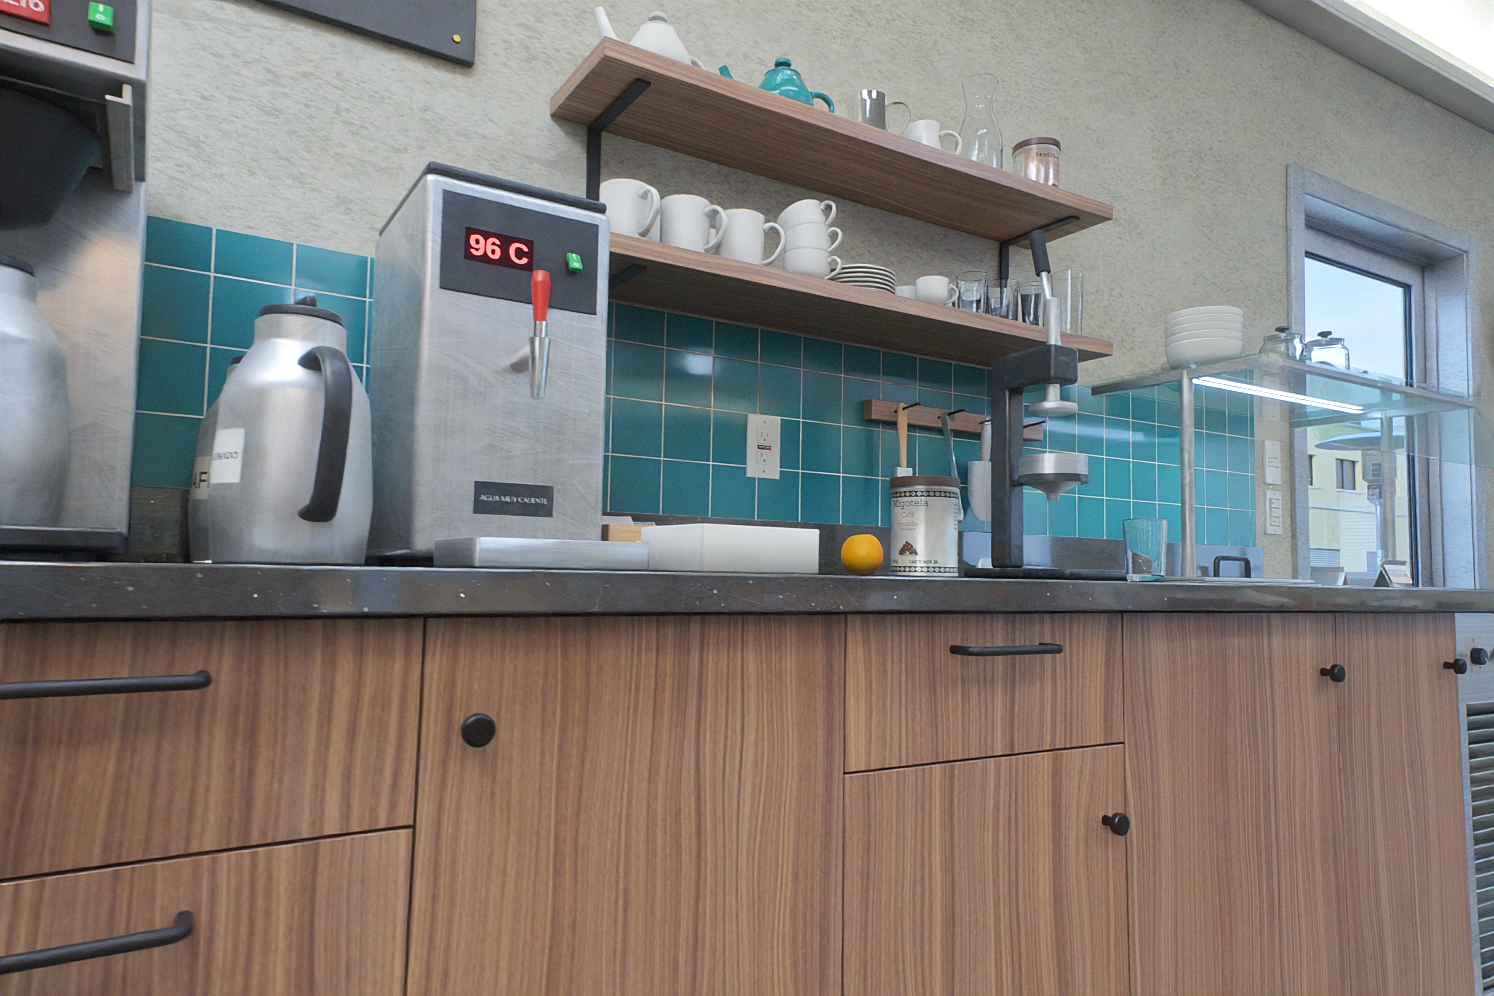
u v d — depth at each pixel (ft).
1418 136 10.637
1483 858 6.473
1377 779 5.634
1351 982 5.364
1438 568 11.043
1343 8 9.261
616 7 5.570
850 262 6.395
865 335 6.158
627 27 5.601
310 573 2.571
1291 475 9.030
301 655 2.670
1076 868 4.276
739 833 3.377
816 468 6.154
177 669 2.517
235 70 4.513
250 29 4.556
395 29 4.839
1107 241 7.817
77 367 3.465
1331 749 5.403
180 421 4.312
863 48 6.545
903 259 6.646
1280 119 9.234
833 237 6.329
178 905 2.496
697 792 3.298
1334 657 5.473
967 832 3.947
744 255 5.154
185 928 2.401
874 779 3.707
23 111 2.901
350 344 4.700
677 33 5.244
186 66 4.410
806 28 6.295
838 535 6.137
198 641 2.544
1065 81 7.632
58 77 2.877
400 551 3.781
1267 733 5.095
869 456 6.391
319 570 2.583
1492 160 11.546
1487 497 11.093
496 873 2.923
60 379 3.043
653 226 5.283
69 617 2.304
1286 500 8.992
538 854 2.994
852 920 3.617
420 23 4.906
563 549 3.327
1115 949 4.380
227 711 2.571
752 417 5.900
